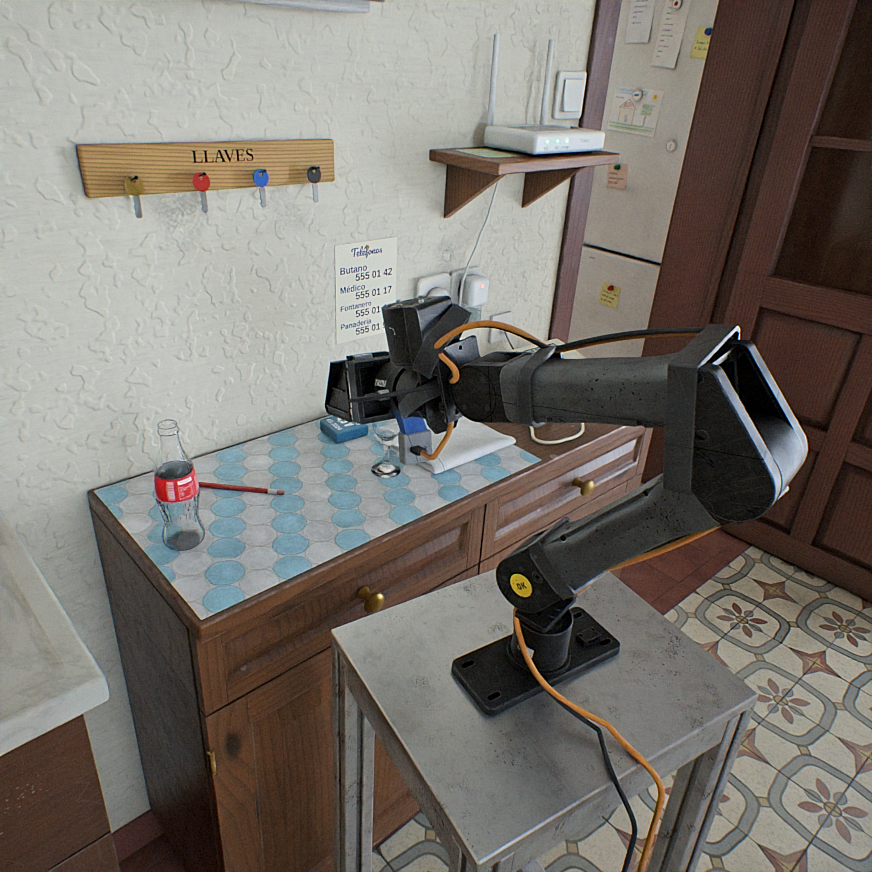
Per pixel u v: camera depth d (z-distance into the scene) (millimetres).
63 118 832
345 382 825
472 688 734
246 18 924
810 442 2110
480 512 1123
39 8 781
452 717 714
